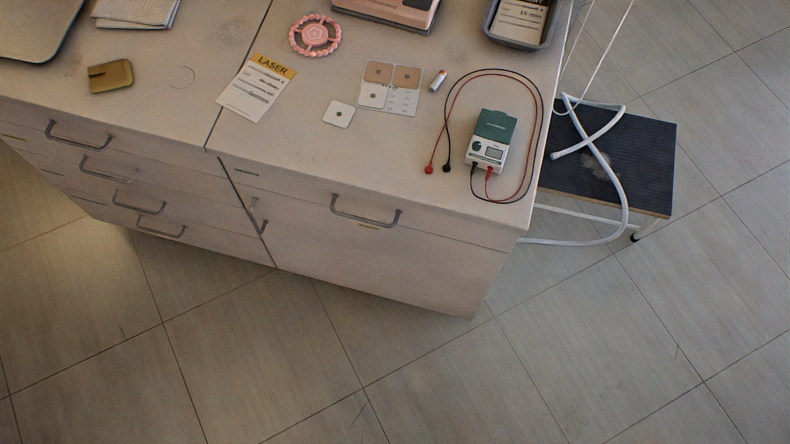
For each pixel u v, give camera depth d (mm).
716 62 2251
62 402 1704
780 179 2052
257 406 1711
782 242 1956
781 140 2116
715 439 1702
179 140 1080
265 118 1103
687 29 2313
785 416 1733
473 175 1064
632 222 1973
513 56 1174
